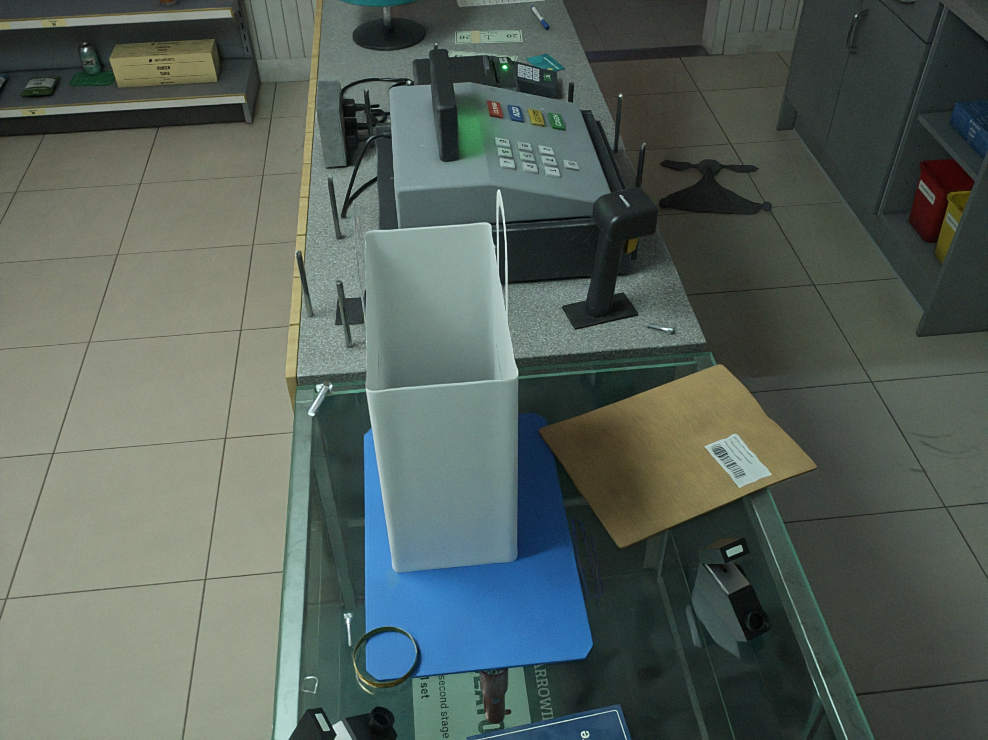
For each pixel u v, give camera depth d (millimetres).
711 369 1301
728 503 1130
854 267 3047
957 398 2596
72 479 2417
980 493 2346
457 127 1350
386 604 1027
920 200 2848
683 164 3508
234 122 3826
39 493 2384
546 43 2112
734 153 3594
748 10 4111
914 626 2070
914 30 2666
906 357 2724
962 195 2698
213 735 1905
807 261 3075
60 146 3697
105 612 2122
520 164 1404
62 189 3460
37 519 2322
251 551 2242
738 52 4238
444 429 906
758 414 1244
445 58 1438
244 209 3346
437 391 870
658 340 1354
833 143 3236
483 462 946
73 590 2168
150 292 2995
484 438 922
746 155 3582
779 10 4127
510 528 1024
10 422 2572
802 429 2516
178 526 2301
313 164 1732
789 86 3567
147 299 2968
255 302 2950
